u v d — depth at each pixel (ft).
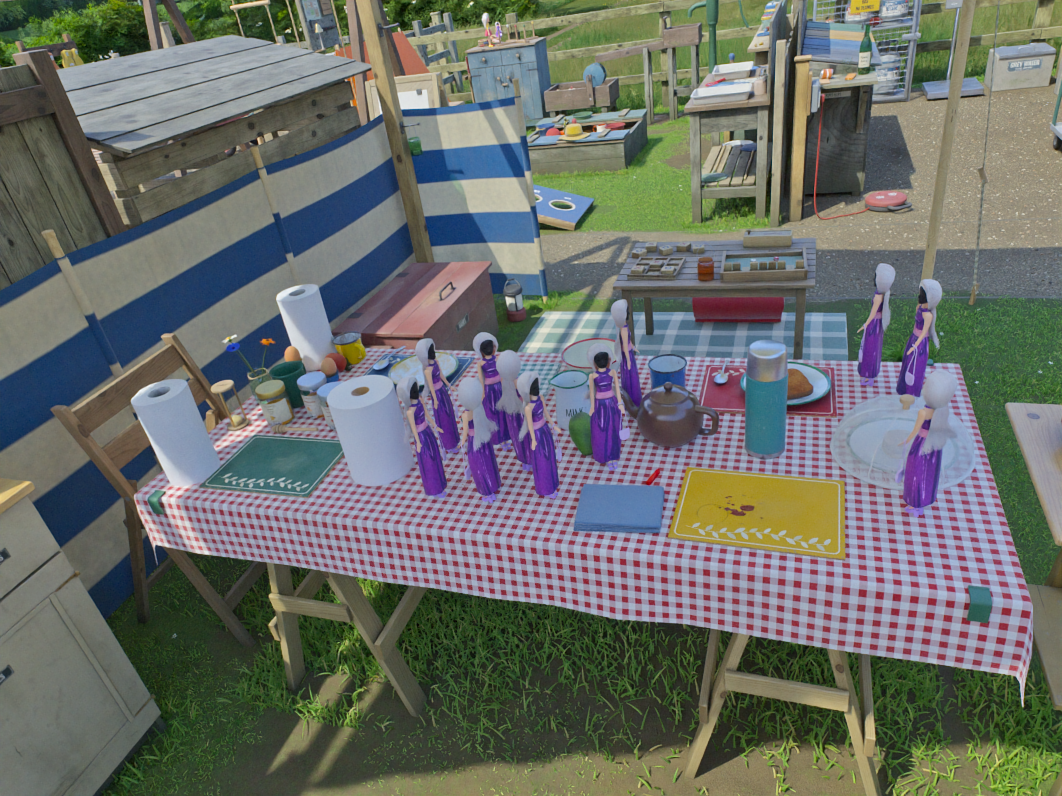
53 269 7.297
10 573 5.336
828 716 5.994
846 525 4.369
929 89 23.171
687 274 10.266
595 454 5.085
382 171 12.665
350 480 5.507
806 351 10.994
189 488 5.730
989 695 5.964
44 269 7.201
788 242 10.548
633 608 4.574
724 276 9.811
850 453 4.740
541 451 4.719
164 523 5.796
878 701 5.964
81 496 7.615
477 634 7.242
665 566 4.371
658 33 43.257
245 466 5.856
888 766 5.589
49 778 5.713
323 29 35.200
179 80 10.177
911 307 11.725
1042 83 22.320
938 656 4.028
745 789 5.586
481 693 6.643
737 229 15.849
